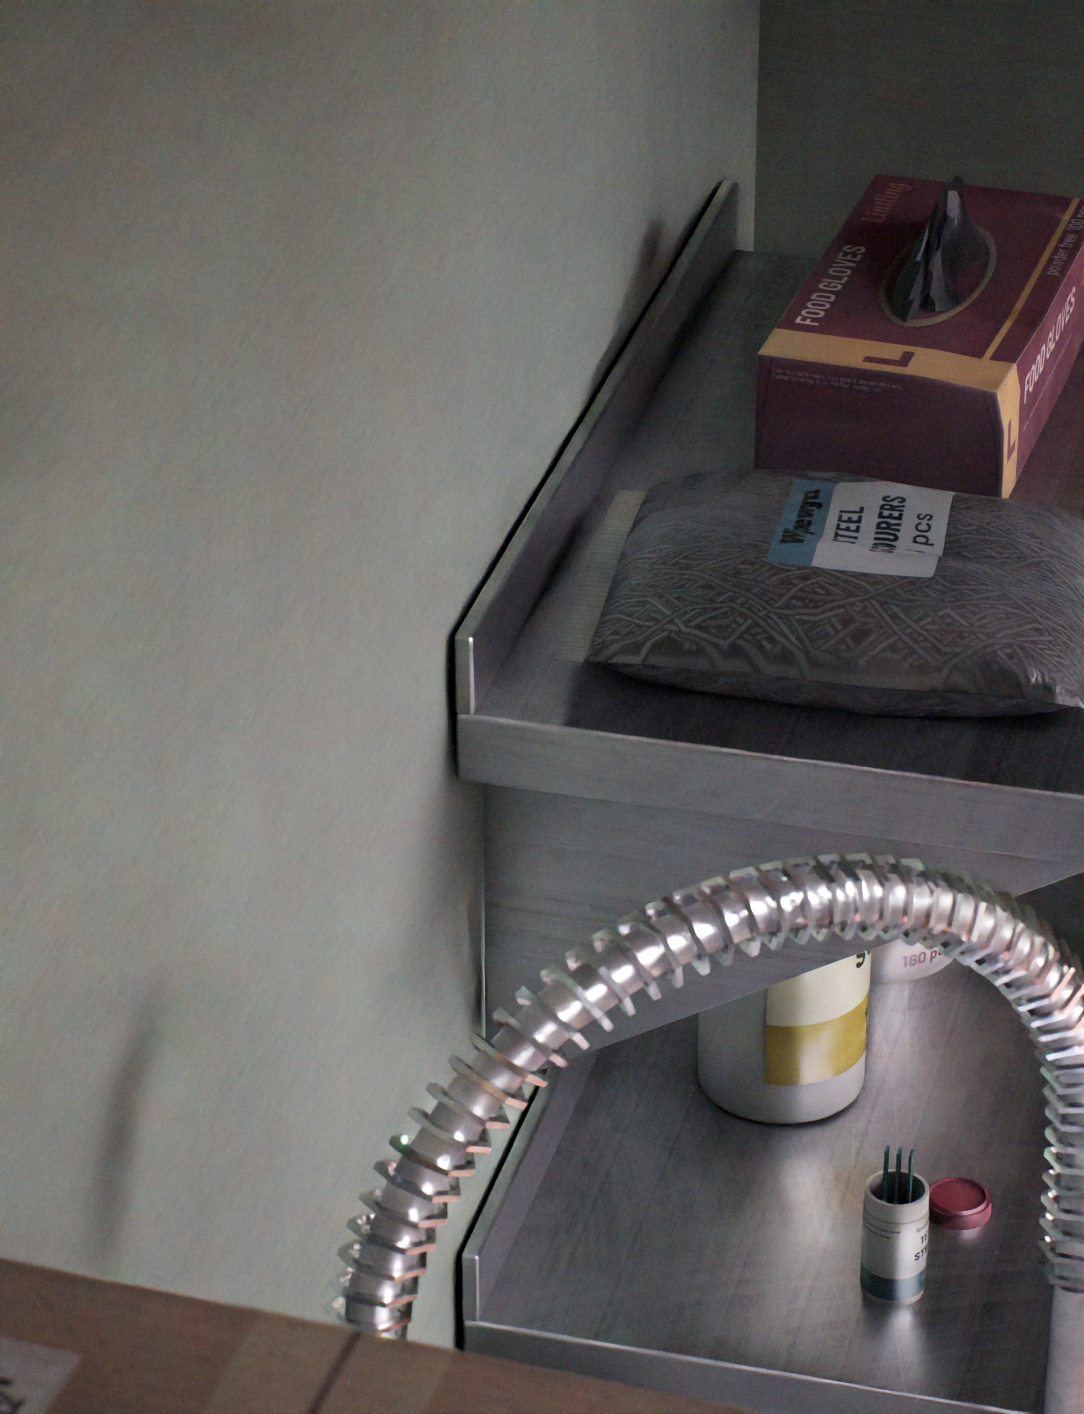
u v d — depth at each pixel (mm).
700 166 2241
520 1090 1468
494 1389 978
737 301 2246
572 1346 2015
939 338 2042
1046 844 1810
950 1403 1973
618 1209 2103
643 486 2053
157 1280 1545
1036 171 2348
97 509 1371
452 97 1734
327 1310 1483
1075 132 2331
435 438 1777
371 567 1705
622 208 2071
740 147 2341
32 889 1357
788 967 1932
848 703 1850
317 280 1580
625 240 2086
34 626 1327
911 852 1884
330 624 1657
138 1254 1518
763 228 2409
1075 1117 1604
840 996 2134
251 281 1500
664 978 1953
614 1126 2166
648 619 1858
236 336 1492
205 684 1508
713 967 1943
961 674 1831
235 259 1479
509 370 1888
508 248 1858
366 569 1698
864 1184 2122
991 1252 2072
